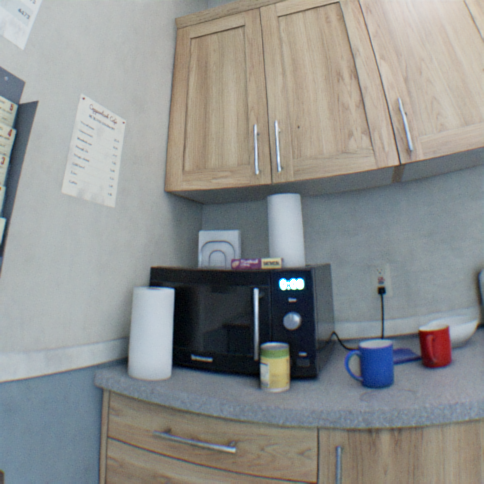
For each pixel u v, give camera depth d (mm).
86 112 953
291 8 1408
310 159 1047
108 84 1080
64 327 649
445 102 956
